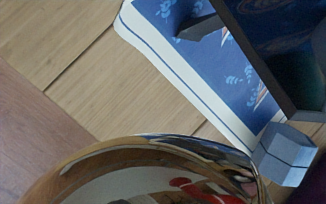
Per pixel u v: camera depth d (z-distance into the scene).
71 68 0.531
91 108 0.560
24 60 0.501
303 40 0.525
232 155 0.125
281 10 0.545
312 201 0.786
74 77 0.537
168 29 0.579
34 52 0.504
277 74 0.452
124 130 0.594
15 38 0.489
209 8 0.600
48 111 1.535
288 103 0.434
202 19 0.568
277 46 0.487
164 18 0.571
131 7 0.544
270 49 0.476
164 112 0.617
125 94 0.578
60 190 0.113
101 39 0.538
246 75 0.669
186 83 0.620
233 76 0.657
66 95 0.539
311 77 0.482
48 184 0.117
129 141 0.124
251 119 0.702
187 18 0.588
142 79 0.584
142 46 0.568
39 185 0.120
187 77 0.617
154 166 0.115
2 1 0.471
